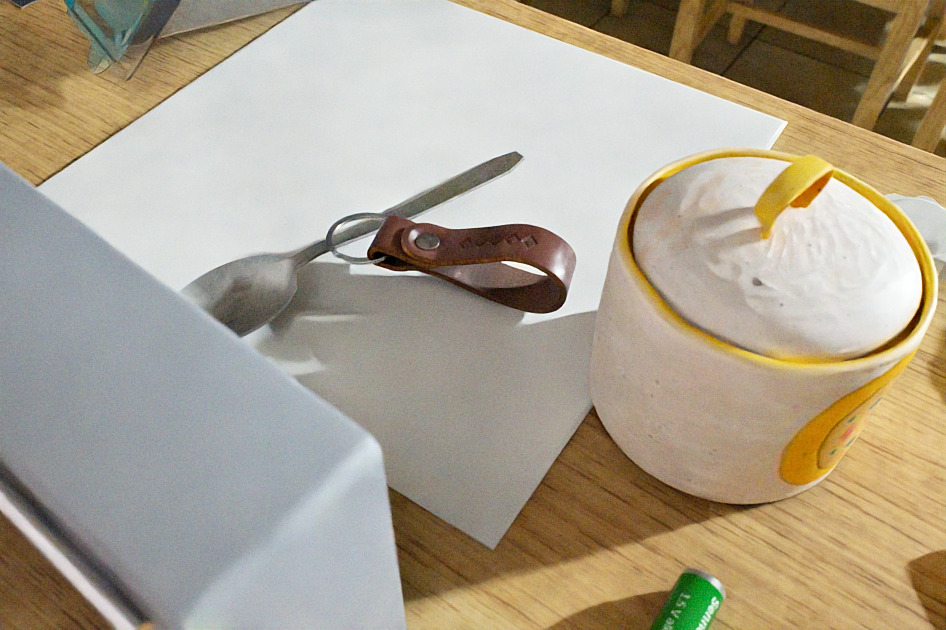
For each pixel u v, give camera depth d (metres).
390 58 0.463
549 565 0.281
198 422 0.174
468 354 0.335
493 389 0.324
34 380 0.181
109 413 0.175
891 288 0.249
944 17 1.696
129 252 0.370
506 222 0.382
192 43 0.475
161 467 0.167
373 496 0.180
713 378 0.248
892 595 0.275
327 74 0.454
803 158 0.250
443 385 0.325
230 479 0.166
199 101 0.439
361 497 0.176
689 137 0.421
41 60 0.464
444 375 0.328
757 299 0.244
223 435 0.172
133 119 0.431
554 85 0.448
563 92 0.444
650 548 0.285
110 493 0.164
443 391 0.324
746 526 0.290
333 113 0.432
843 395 0.247
